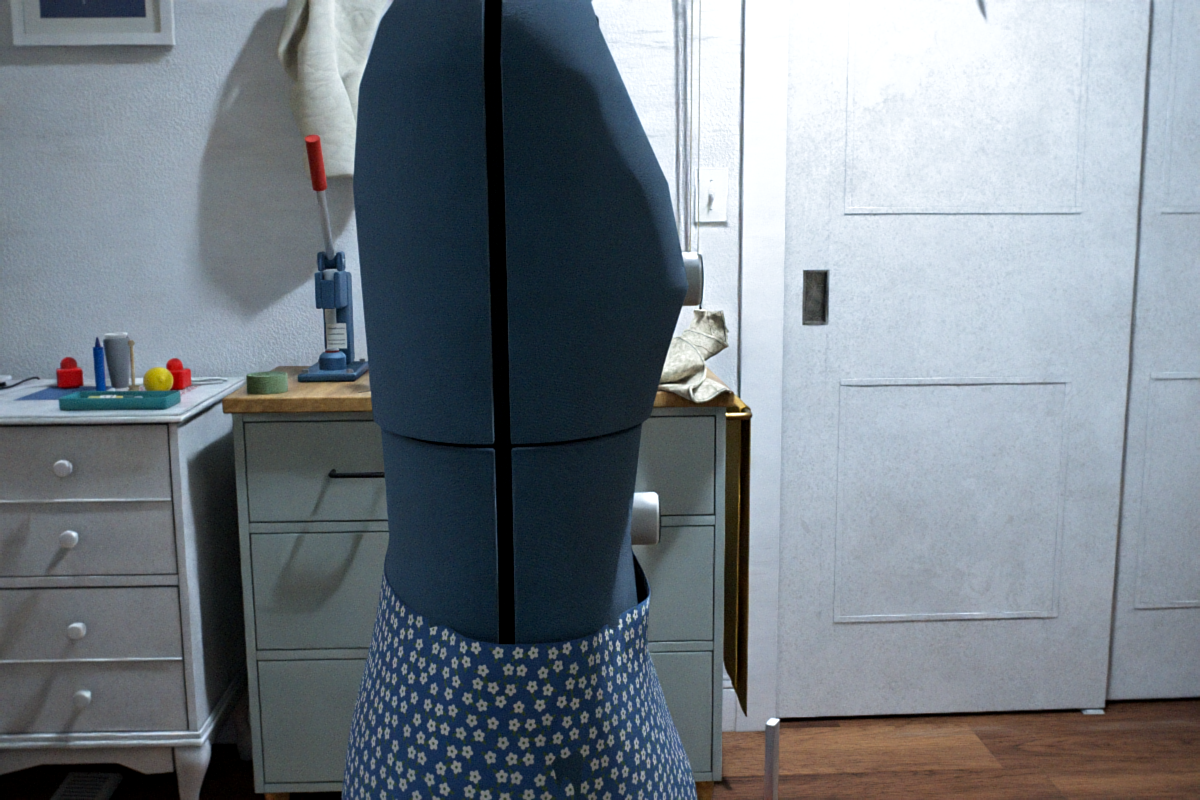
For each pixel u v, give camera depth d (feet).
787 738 8.645
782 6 7.944
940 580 8.795
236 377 8.060
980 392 8.581
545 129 1.924
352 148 7.626
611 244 2.058
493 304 2.456
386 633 2.331
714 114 8.098
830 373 8.505
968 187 8.340
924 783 7.938
